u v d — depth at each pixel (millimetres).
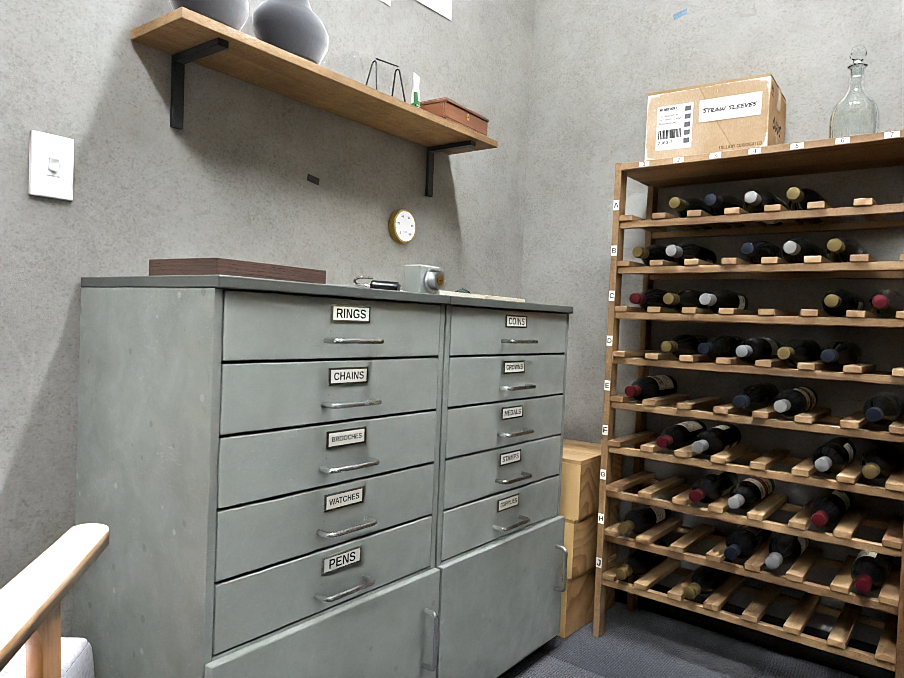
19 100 1211
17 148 1212
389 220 1971
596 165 2377
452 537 1541
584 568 2096
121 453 1206
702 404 1957
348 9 1811
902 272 1791
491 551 1642
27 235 1232
